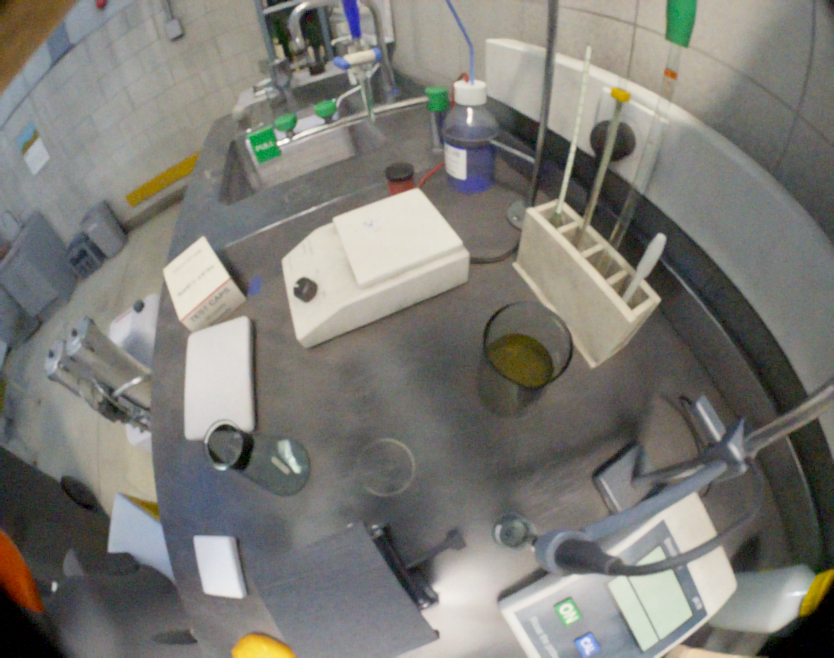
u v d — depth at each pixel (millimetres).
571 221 319
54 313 1812
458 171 469
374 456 275
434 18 545
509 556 204
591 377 298
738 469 89
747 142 156
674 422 248
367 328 364
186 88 1820
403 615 127
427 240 345
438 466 265
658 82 222
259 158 470
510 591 183
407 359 336
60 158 1407
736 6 81
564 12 276
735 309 230
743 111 144
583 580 150
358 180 558
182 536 213
